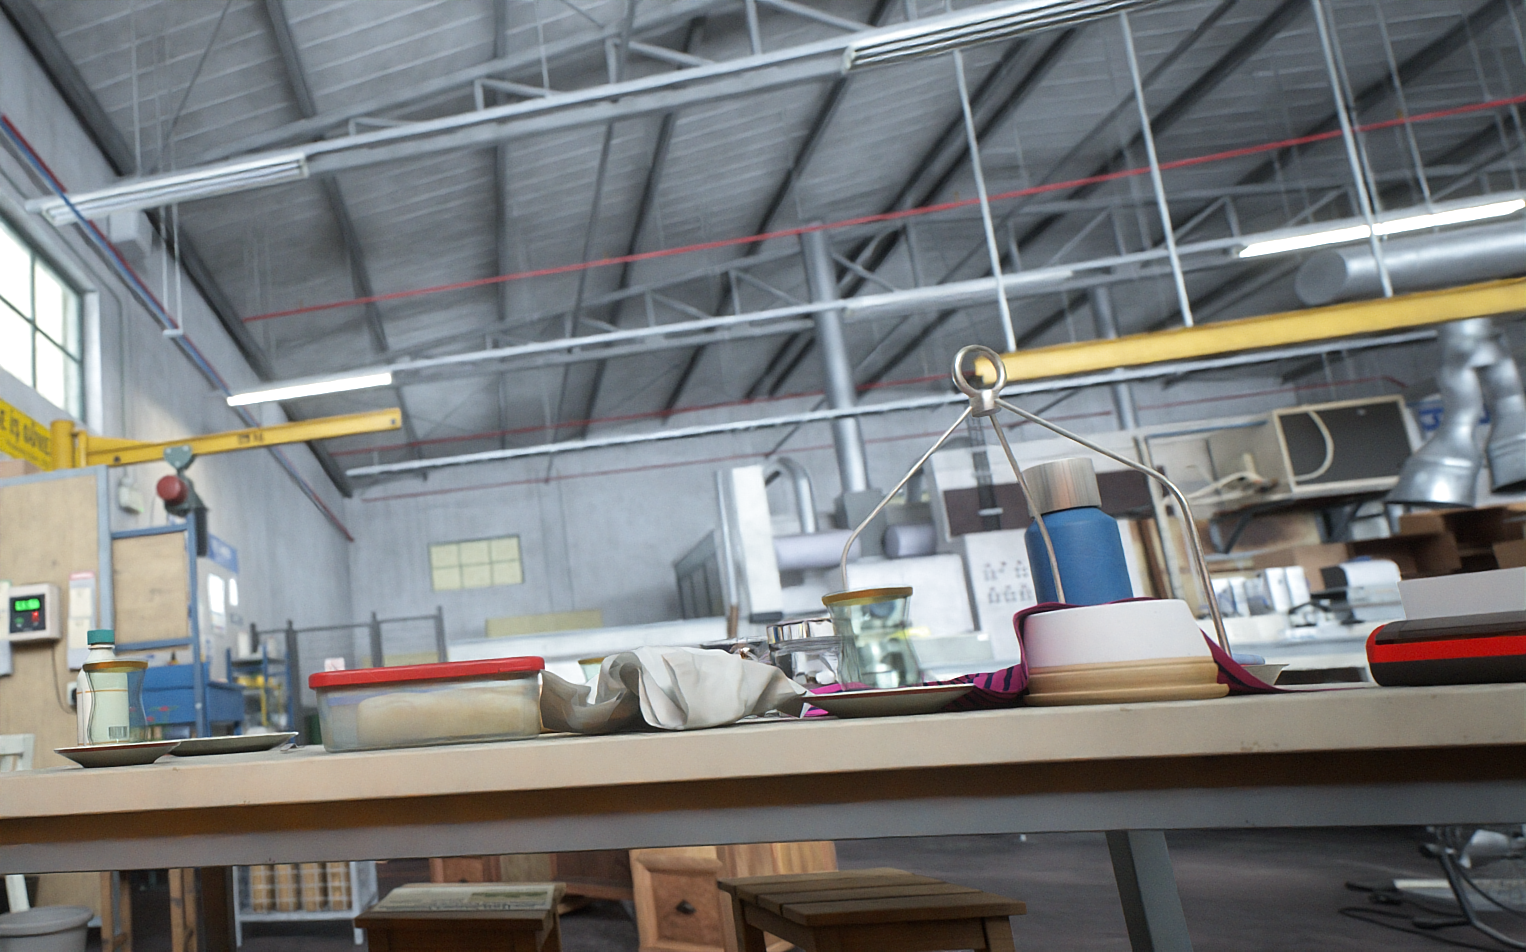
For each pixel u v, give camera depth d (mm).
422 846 613
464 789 589
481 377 13171
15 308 5713
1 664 3418
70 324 6719
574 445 9229
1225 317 12814
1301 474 7566
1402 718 495
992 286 6823
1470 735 489
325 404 13106
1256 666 686
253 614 10194
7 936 2361
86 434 5124
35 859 669
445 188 8422
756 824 572
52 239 6043
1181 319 12596
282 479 12388
